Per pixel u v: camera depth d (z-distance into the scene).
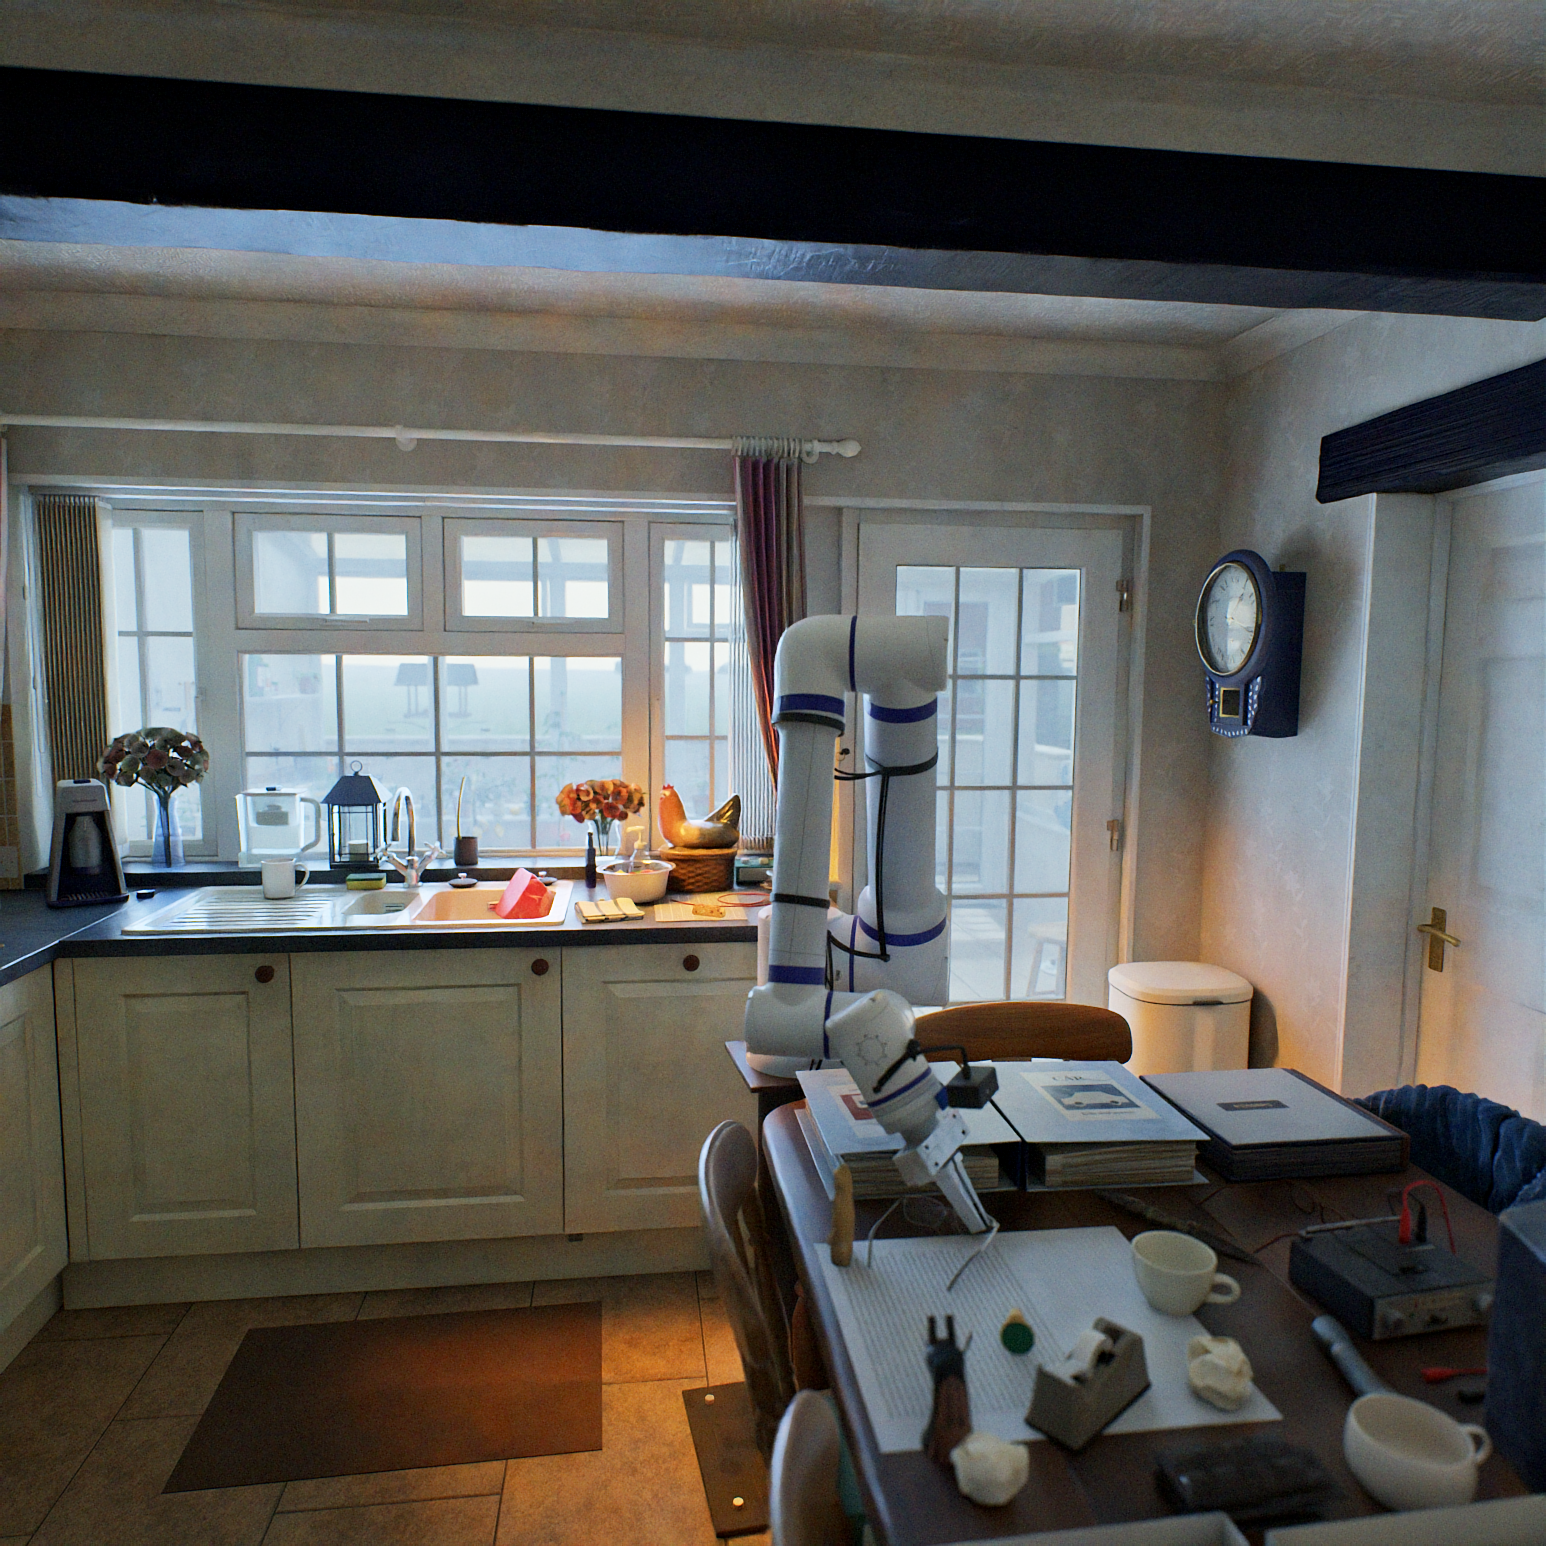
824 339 2.995
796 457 2.961
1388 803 2.622
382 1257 2.613
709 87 1.670
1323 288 1.933
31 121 1.574
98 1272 2.532
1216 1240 1.409
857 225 1.735
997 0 1.510
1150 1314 1.264
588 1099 2.573
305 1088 2.487
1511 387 2.139
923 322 2.901
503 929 2.492
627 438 2.889
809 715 1.628
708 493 3.022
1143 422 3.166
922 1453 1.037
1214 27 1.570
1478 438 2.222
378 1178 2.528
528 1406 2.205
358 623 3.082
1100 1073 1.836
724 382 3.006
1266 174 1.809
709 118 1.690
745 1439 2.106
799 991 1.576
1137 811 3.273
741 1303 1.160
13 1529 1.889
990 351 3.066
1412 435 2.409
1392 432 2.472
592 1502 1.960
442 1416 2.174
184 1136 2.464
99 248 2.427
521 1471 2.034
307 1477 2.012
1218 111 1.759
